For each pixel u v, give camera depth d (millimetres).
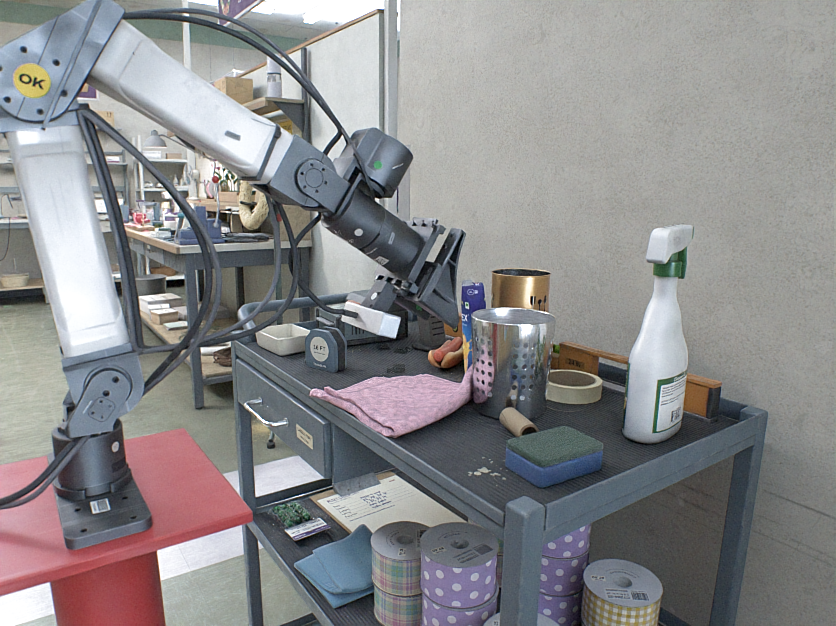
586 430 782
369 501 1330
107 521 503
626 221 987
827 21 707
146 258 6961
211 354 3672
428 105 1400
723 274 858
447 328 1266
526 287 953
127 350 538
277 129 575
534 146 1138
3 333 4906
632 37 937
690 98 870
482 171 1269
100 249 521
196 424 3049
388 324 667
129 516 512
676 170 902
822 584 780
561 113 1075
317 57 3192
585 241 1062
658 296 734
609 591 835
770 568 839
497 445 736
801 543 799
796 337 782
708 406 803
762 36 774
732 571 818
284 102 3243
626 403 746
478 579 797
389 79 2699
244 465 1249
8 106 448
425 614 836
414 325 1386
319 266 3434
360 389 889
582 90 1031
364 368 1050
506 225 1226
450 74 1321
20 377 3758
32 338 4752
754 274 821
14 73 446
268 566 1897
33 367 3975
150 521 513
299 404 937
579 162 1054
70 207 502
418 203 1475
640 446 732
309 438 911
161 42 7029
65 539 478
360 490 1379
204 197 5090
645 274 967
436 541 846
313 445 902
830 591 772
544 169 1124
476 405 846
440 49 1340
